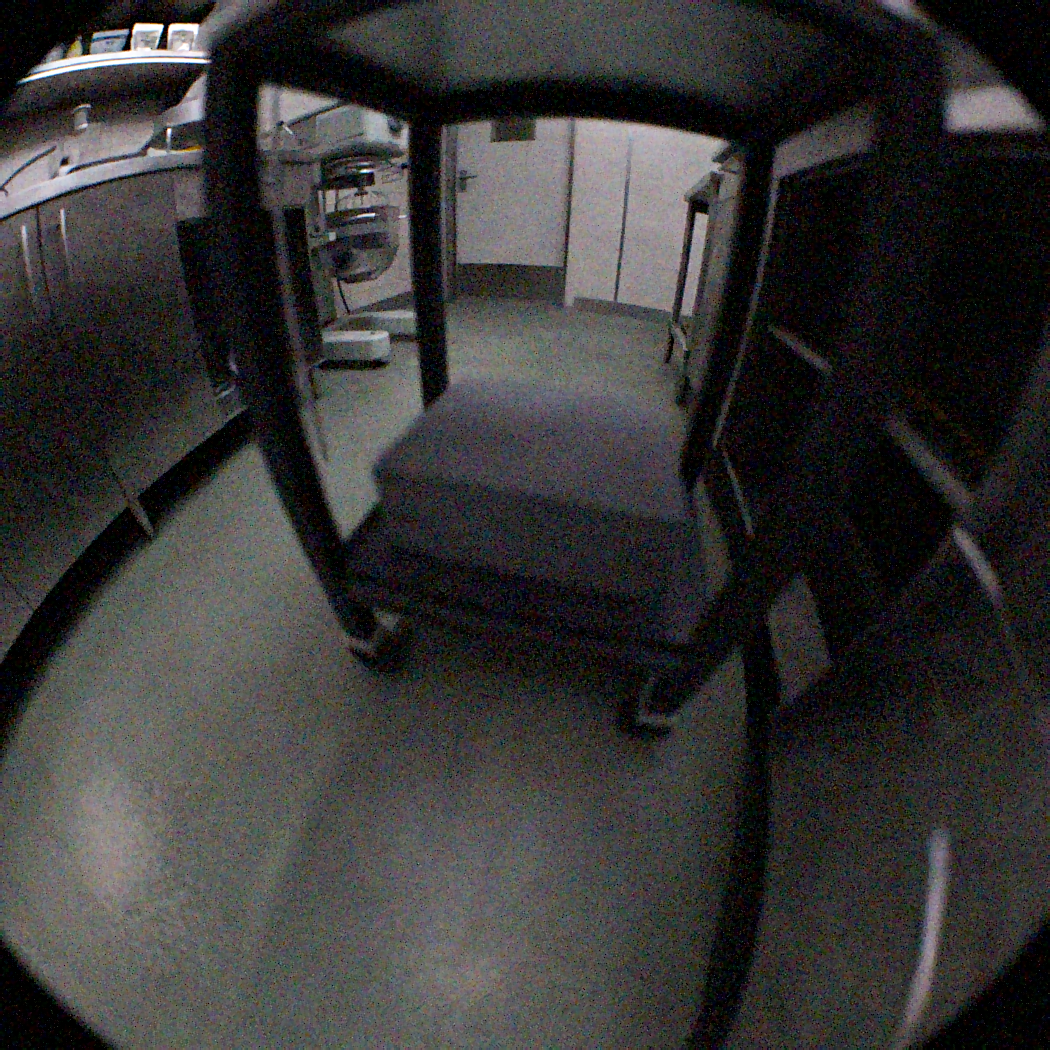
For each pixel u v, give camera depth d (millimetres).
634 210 1865
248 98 86
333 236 1066
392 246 1249
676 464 316
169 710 384
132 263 371
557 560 319
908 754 122
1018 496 79
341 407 1122
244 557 633
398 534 351
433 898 275
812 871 147
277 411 230
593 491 281
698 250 1922
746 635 249
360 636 419
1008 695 63
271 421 229
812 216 366
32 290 171
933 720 113
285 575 608
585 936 243
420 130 263
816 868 145
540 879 299
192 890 201
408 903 267
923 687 132
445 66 159
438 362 467
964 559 121
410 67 153
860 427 133
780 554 195
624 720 403
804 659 355
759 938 144
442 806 362
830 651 359
